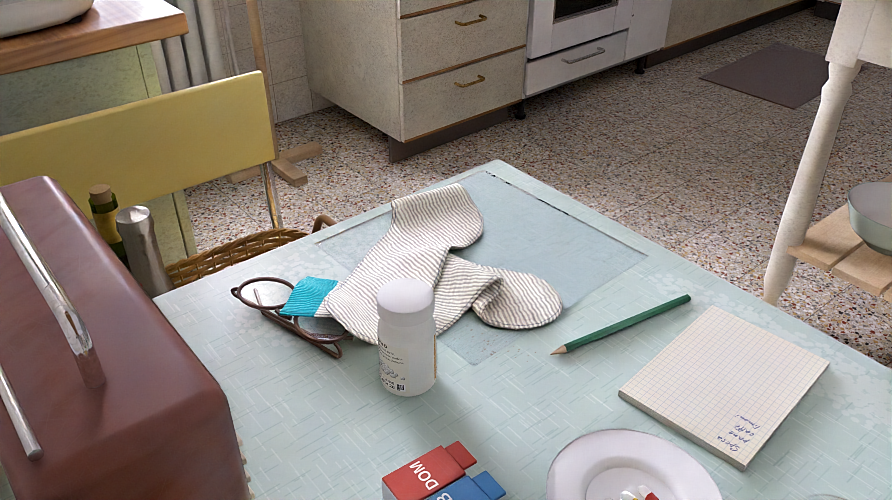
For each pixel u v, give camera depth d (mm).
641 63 3121
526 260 739
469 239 762
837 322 1826
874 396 588
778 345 626
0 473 529
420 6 2196
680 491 500
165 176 1024
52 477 327
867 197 1715
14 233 410
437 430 560
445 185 862
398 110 2350
